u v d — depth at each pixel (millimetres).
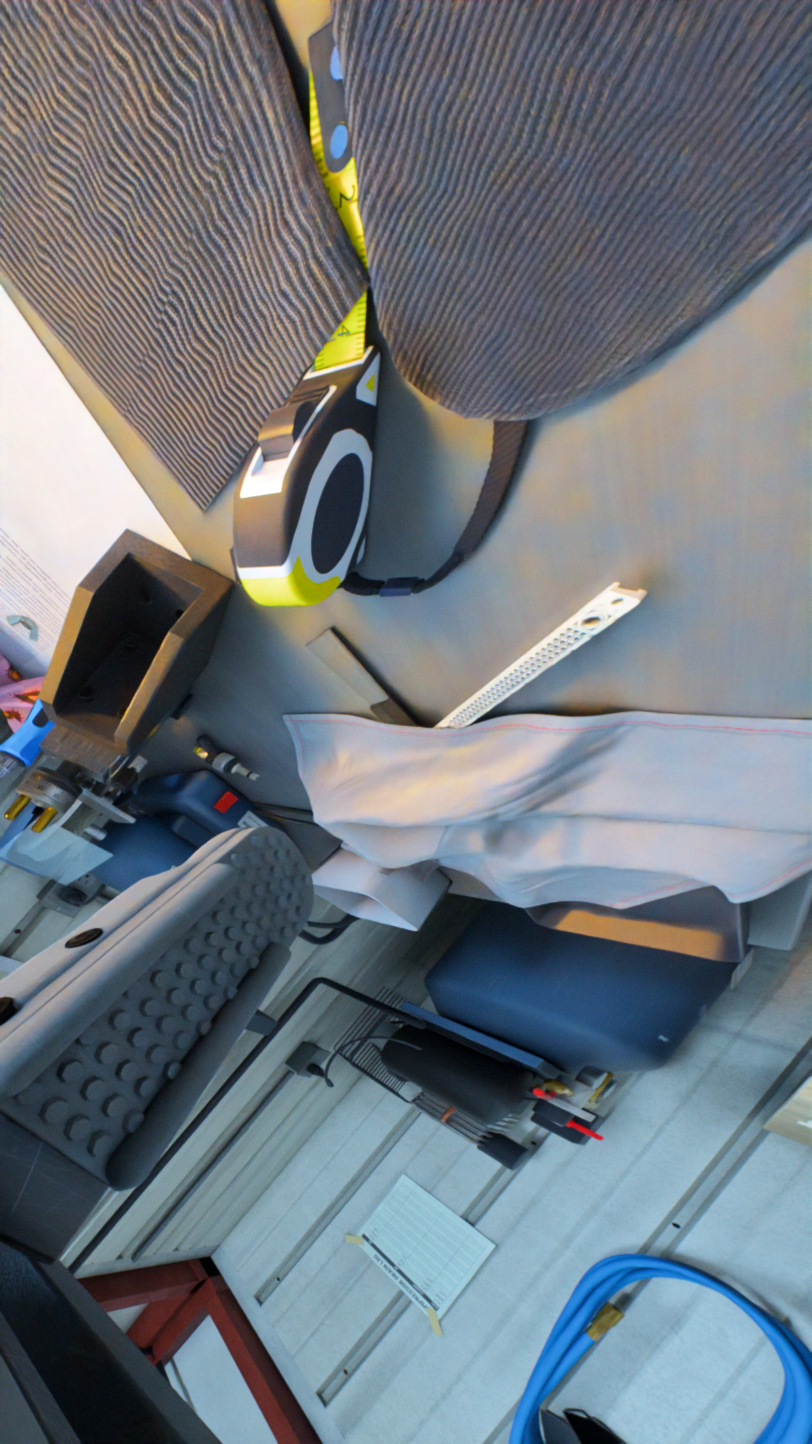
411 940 1184
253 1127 1167
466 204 80
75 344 131
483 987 836
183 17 76
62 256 114
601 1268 768
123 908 57
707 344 85
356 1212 1146
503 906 931
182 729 367
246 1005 58
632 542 119
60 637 206
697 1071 895
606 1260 777
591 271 82
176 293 111
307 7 72
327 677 225
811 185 67
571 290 84
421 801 234
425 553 146
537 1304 856
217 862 63
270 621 206
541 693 177
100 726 248
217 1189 1201
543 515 122
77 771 269
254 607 202
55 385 147
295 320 104
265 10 73
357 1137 1251
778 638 125
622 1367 754
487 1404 825
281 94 79
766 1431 631
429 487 128
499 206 79
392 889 380
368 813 256
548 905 352
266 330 109
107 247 108
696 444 98
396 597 166
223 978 59
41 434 167
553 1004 754
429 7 66
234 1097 1073
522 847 260
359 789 265
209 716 324
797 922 244
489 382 100
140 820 456
